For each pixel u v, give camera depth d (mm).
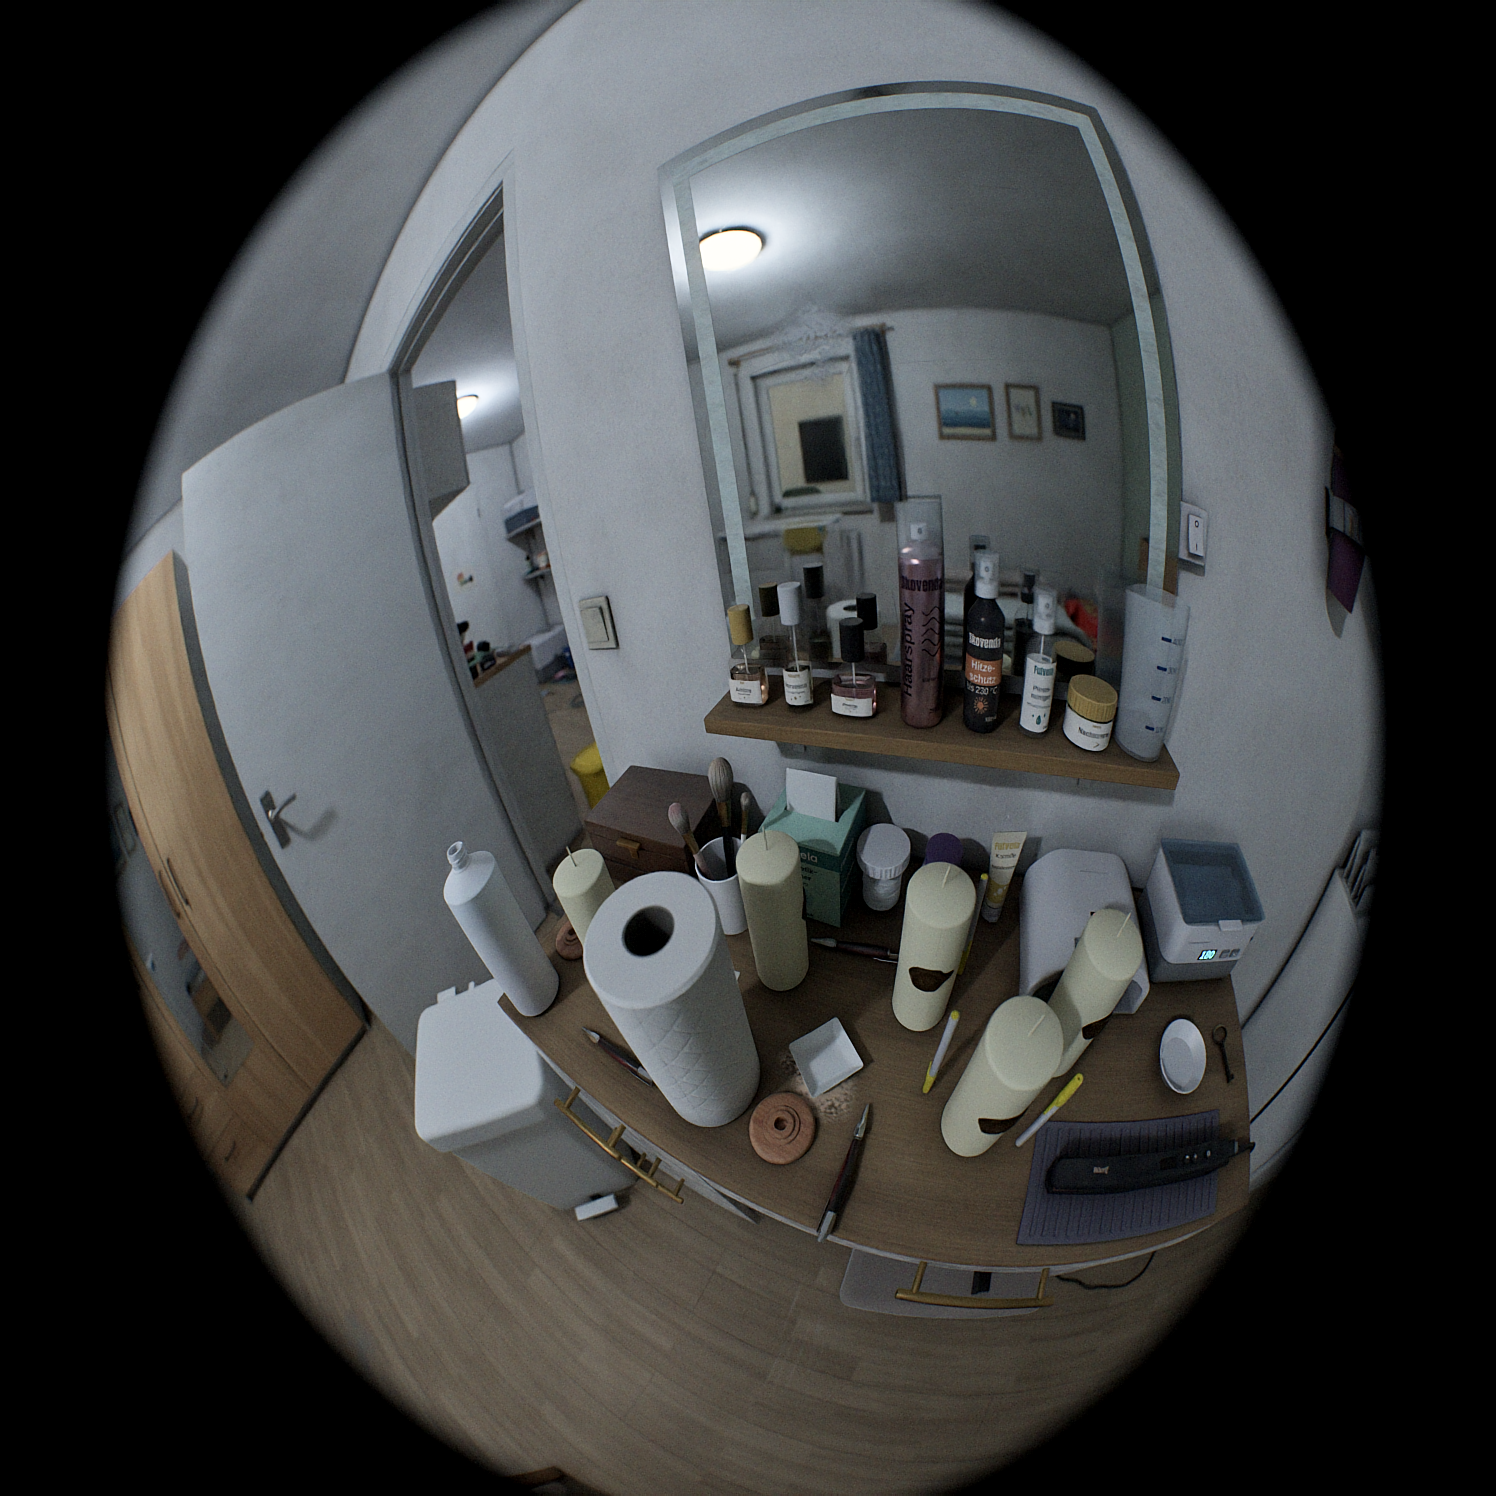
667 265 384
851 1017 436
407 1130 817
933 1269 320
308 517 622
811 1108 361
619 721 806
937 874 356
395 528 931
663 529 577
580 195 348
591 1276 584
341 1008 995
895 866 493
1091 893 365
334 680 802
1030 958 377
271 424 388
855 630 425
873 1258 366
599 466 576
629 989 261
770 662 592
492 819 1414
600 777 2072
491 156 305
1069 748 339
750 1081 365
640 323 440
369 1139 721
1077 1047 260
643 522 587
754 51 151
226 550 353
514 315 499
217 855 500
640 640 690
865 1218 256
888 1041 400
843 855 504
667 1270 619
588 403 532
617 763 868
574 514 639
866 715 452
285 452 475
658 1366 391
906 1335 390
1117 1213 135
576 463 592
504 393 2389
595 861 463
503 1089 539
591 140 283
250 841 680
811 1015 450
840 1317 476
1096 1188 160
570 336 486
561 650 4478
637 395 495
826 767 623
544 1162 612
